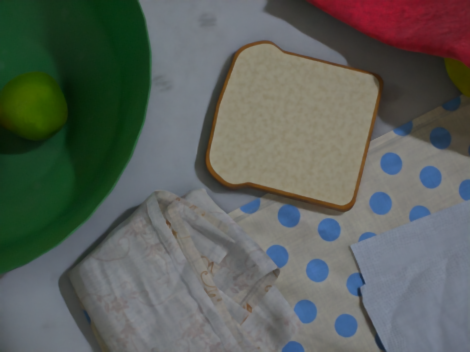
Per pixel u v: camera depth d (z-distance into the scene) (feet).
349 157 1.960
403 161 1.990
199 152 2.021
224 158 1.976
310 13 2.075
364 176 1.988
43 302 1.970
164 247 1.905
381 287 1.925
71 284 1.976
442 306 1.906
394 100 2.022
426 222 1.952
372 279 1.934
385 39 1.943
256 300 1.921
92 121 1.981
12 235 1.889
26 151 2.026
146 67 1.771
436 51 1.839
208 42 2.073
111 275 1.893
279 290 1.947
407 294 1.916
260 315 1.919
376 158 1.995
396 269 1.935
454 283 1.915
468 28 1.820
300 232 1.970
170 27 2.086
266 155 1.972
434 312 1.905
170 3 2.098
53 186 1.965
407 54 2.043
